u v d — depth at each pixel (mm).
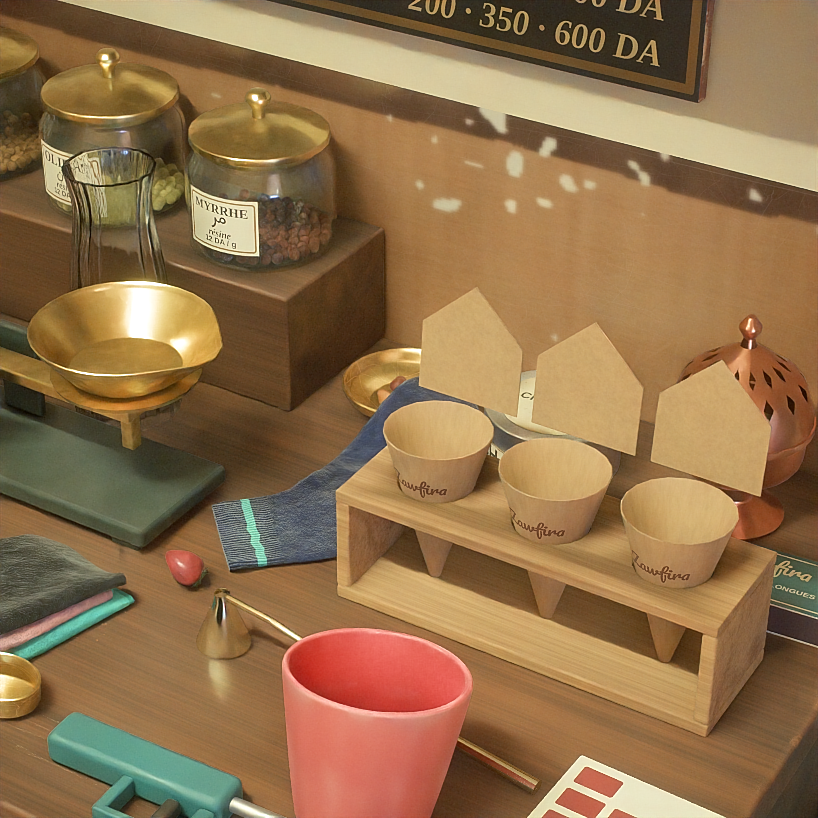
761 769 1220
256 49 1591
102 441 1477
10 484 1434
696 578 1228
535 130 1487
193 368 1331
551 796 1197
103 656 1304
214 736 1241
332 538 1405
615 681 1273
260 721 1253
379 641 1186
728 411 1230
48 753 1226
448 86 1511
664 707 1252
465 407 1331
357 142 1580
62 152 1565
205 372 1581
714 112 1403
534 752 1231
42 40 1708
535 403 1303
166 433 1527
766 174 1404
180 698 1270
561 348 1276
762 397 1355
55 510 1420
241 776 1211
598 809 1188
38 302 1647
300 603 1353
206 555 1397
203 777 1178
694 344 1500
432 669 1175
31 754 1226
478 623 1321
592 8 1397
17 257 1635
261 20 1575
